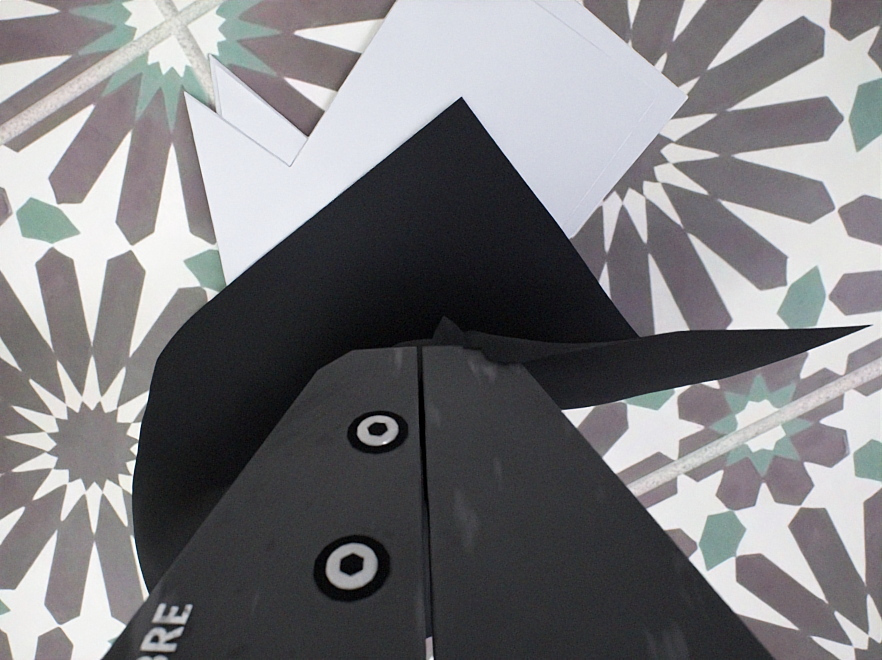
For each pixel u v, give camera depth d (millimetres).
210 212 177
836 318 176
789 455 182
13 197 181
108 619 199
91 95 176
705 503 185
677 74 168
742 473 184
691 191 173
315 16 170
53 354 187
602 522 75
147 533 158
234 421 177
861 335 176
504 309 176
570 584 68
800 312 176
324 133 172
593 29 166
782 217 173
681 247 175
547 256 173
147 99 175
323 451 85
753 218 173
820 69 167
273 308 178
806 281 175
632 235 175
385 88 169
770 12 165
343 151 172
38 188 180
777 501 184
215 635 64
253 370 181
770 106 169
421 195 172
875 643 189
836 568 186
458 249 174
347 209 173
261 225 176
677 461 184
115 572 197
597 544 72
